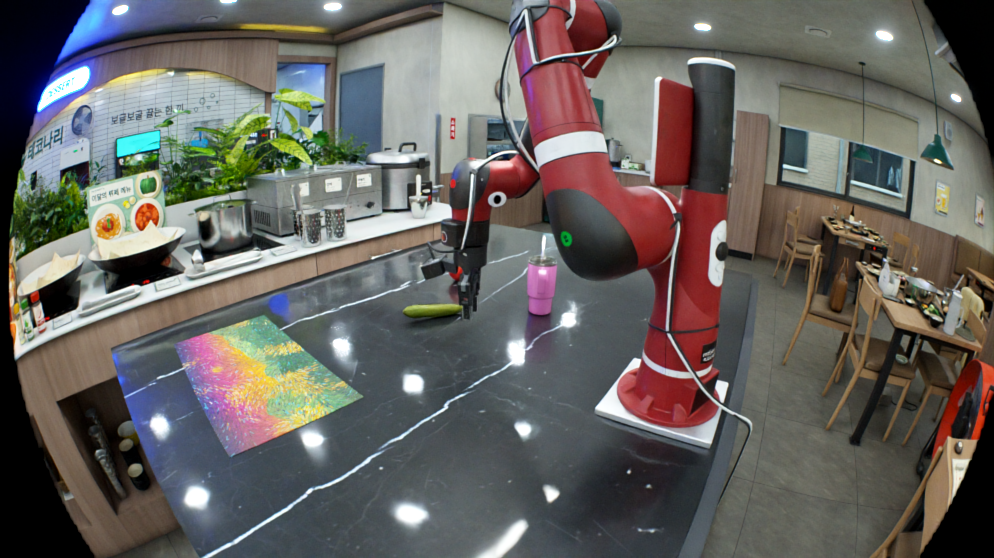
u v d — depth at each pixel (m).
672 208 0.649
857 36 2.461
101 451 0.865
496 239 1.940
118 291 0.939
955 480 0.381
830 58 3.513
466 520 0.508
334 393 0.766
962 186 2.887
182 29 3.027
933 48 1.486
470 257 0.923
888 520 1.008
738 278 1.532
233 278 1.235
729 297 1.331
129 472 0.959
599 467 0.614
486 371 0.886
